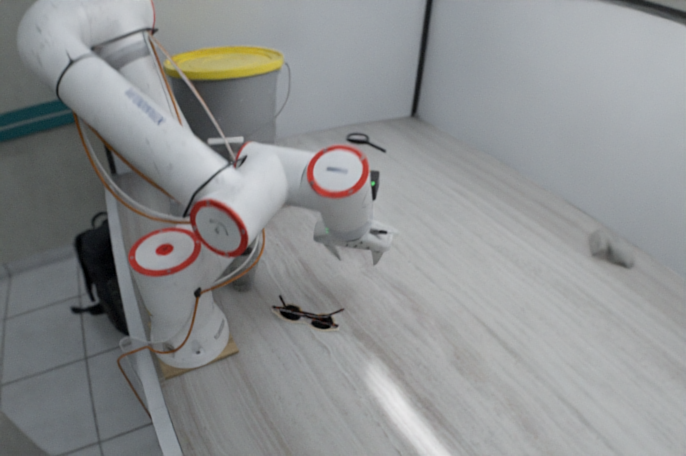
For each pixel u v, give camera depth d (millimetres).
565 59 1069
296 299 810
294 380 653
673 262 940
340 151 502
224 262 654
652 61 841
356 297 825
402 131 1596
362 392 642
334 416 602
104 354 1585
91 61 415
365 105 1596
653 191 950
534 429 584
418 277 886
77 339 1628
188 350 626
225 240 446
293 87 1377
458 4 1345
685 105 802
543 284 884
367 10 1348
